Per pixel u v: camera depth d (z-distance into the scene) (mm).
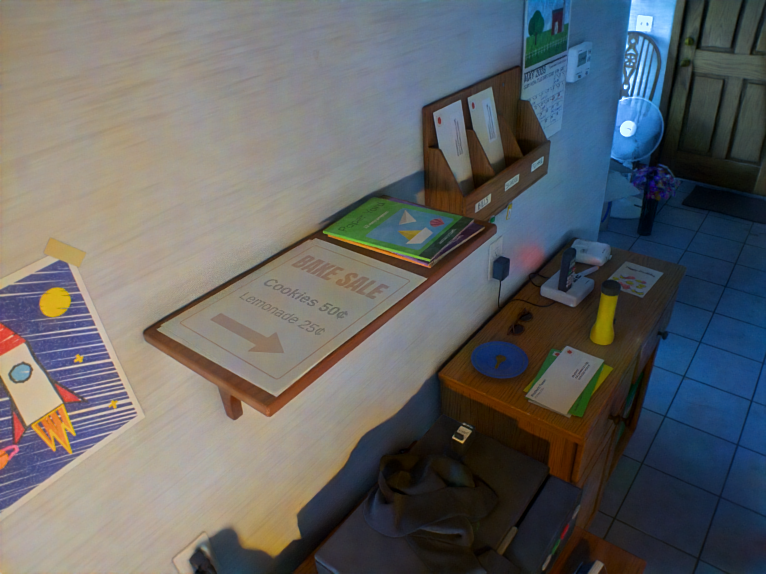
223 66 725
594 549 1173
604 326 1521
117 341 724
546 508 1098
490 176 1230
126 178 667
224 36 712
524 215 1674
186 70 685
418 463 1174
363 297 781
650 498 2097
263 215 857
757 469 2162
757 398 2480
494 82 1270
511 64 1332
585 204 2110
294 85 829
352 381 1198
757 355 2719
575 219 2069
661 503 2075
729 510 2022
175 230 744
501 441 1482
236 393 647
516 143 1303
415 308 1320
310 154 897
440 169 1140
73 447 712
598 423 1400
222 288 825
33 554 710
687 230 3805
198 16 674
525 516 1086
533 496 1111
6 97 537
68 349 670
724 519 1993
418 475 1150
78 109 596
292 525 1182
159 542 887
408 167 1123
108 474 771
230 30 716
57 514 721
